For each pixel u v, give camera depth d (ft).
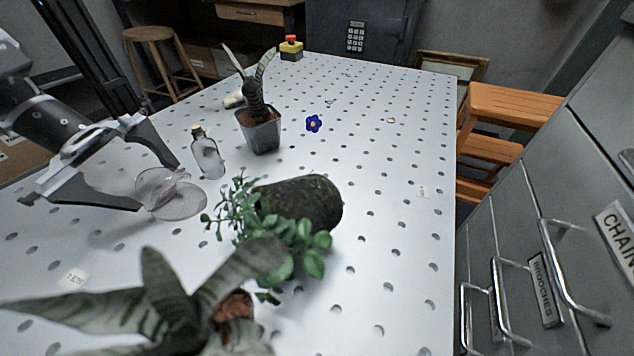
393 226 1.133
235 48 6.272
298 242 0.575
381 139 1.680
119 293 0.453
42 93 4.303
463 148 3.987
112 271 0.935
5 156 3.955
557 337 0.870
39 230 1.060
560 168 1.132
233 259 0.425
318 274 0.557
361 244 1.056
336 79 2.489
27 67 0.749
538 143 1.374
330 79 2.484
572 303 0.744
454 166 1.481
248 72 2.562
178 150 1.518
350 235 1.089
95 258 0.972
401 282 0.937
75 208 1.155
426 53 5.093
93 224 1.091
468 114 2.827
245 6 4.153
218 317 0.645
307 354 0.758
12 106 0.832
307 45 4.360
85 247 1.006
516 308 1.125
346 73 2.578
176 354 0.464
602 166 0.911
